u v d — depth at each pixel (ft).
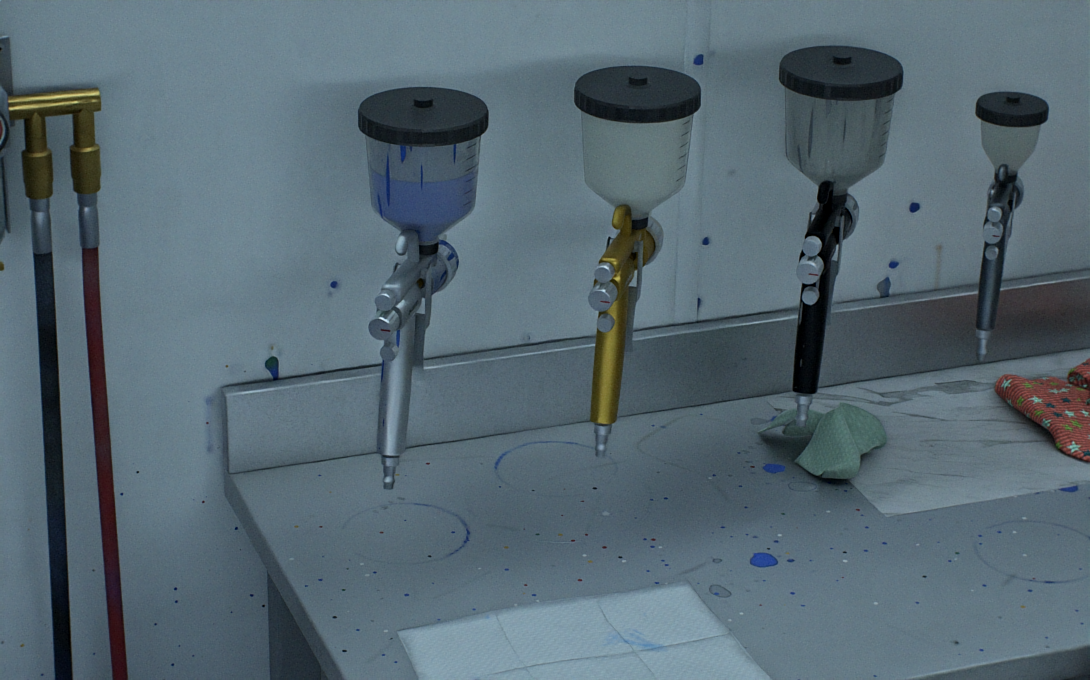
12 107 7.116
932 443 8.184
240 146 7.630
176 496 8.000
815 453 8.011
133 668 8.181
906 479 7.959
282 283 7.847
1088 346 8.856
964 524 7.709
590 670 6.927
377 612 7.186
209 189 7.648
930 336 8.612
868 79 7.442
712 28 8.018
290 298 7.875
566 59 7.886
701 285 8.361
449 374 8.037
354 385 7.937
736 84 8.122
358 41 7.631
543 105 7.919
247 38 7.509
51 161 7.228
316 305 7.914
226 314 7.822
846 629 7.149
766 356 8.418
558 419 8.237
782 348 8.427
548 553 7.504
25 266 7.542
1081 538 7.644
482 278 8.076
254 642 8.298
